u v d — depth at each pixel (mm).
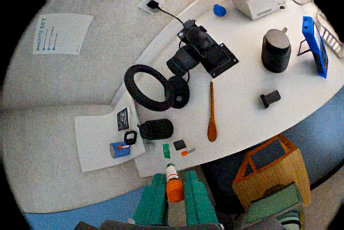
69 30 181
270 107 282
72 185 397
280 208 215
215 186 1340
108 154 662
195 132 461
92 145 601
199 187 77
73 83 447
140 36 423
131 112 578
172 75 519
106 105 816
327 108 421
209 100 415
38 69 184
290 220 137
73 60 329
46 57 185
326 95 126
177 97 465
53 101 427
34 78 191
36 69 171
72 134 528
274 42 149
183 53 268
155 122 465
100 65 466
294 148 349
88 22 214
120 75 614
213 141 401
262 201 340
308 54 145
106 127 726
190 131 476
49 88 333
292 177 323
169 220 728
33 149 248
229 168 1226
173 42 503
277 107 266
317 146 534
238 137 356
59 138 442
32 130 270
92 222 352
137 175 766
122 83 672
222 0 287
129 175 721
